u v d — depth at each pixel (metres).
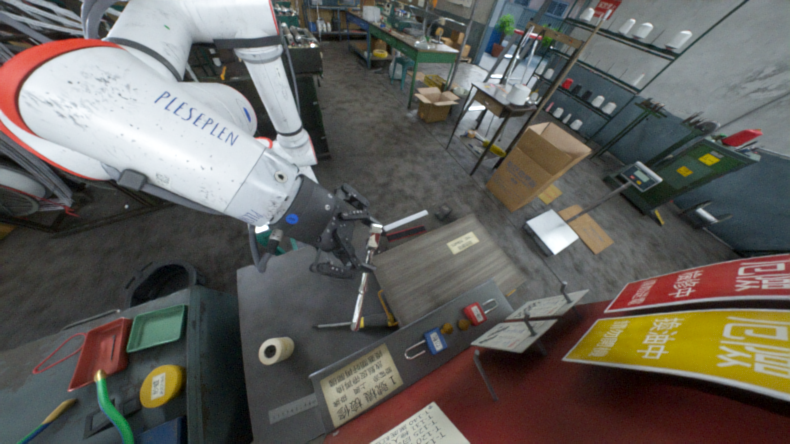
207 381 0.369
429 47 2.317
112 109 0.081
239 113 0.179
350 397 0.274
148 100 0.091
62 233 1.199
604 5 2.435
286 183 0.159
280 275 0.490
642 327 0.113
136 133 0.090
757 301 0.099
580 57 2.968
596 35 2.658
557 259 1.631
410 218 0.645
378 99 2.941
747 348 0.068
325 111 2.555
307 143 0.645
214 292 0.500
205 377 0.368
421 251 0.508
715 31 1.811
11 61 0.064
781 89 1.660
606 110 2.492
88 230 1.243
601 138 3.135
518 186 1.714
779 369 0.059
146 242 1.267
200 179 0.119
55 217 1.260
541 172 1.483
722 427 0.064
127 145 0.090
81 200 1.191
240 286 0.461
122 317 0.361
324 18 4.650
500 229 1.743
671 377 0.089
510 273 0.502
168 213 1.424
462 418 0.159
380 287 0.506
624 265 1.689
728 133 1.913
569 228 1.747
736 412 0.066
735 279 0.099
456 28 2.296
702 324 0.086
